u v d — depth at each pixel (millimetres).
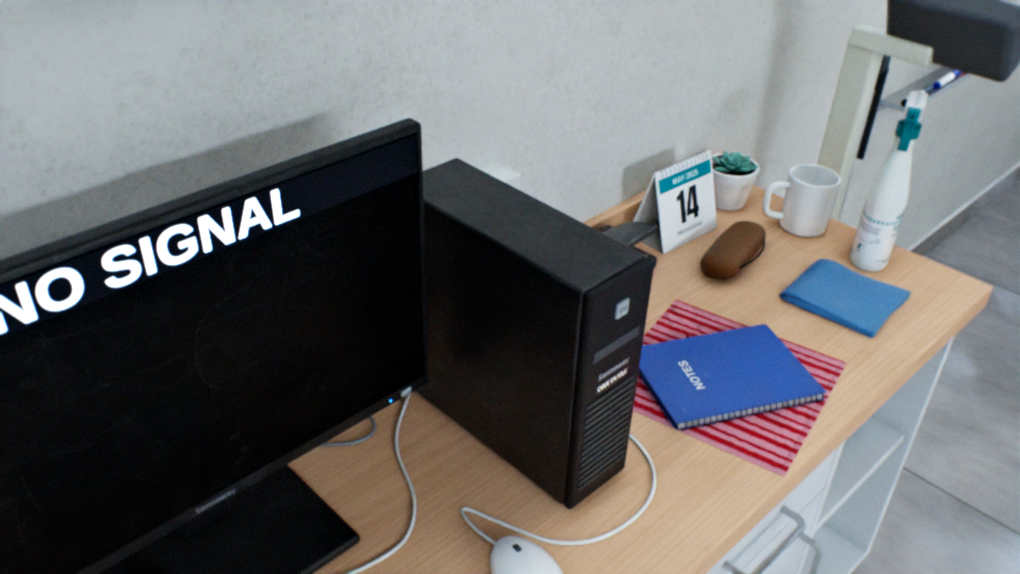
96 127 802
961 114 2508
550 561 890
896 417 1563
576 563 927
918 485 2036
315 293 845
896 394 1545
